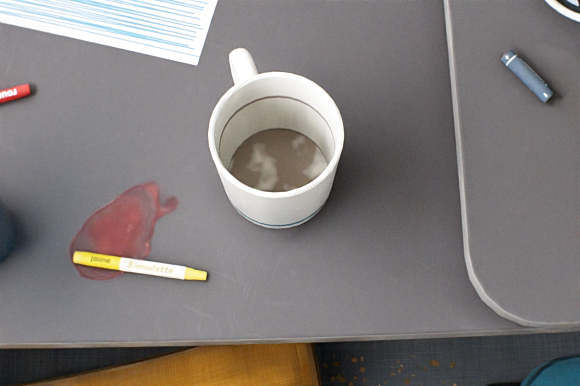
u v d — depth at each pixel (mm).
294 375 850
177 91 766
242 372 843
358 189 745
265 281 727
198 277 721
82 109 763
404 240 735
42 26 781
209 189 745
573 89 745
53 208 742
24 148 755
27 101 765
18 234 737
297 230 737
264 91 691
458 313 720
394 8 784
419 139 755
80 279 728
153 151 753
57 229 738
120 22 781
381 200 743
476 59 752
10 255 732
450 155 752
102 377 867
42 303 723
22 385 881
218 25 781
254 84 677
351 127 758
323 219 739
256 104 706
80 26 781
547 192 724
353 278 727
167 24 781
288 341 725
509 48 754
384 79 768
